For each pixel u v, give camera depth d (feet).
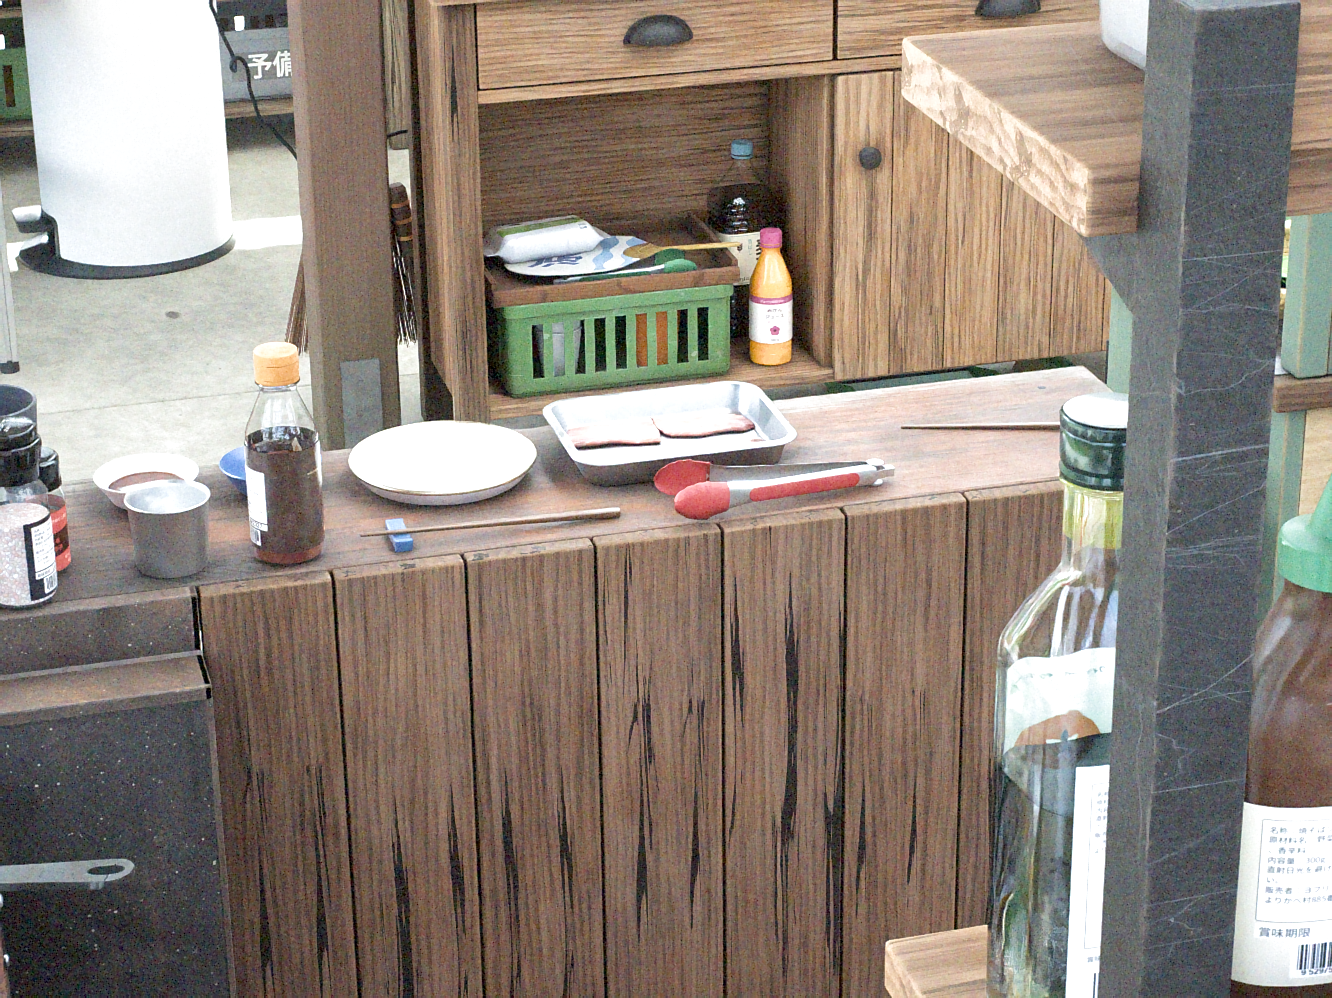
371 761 8.520
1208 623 2.769
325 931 8.689
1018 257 15.147
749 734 8.821
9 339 16.357
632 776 8.769
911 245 14.962
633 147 15.445
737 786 8.878
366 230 14.723
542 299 14.612
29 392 8.539
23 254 18.222
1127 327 9.959
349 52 14.363
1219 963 2.924
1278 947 3.282
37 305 17.443
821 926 9.149
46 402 16.019
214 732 8.127
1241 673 2.800
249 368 16.452
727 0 14.217
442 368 15.209
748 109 15.536
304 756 8.456
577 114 15.296
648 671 8.650
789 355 15.207
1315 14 2.606
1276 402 8.833
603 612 8.538
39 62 17.590
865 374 15.166
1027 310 15.275
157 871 8.244
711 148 15.563
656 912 8.969
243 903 8.582
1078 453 3.040
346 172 14.584
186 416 15.808
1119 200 2.692
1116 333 10.054
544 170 15.363
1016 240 15.108
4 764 8.001
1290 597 3.194
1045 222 15.113
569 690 8.604
